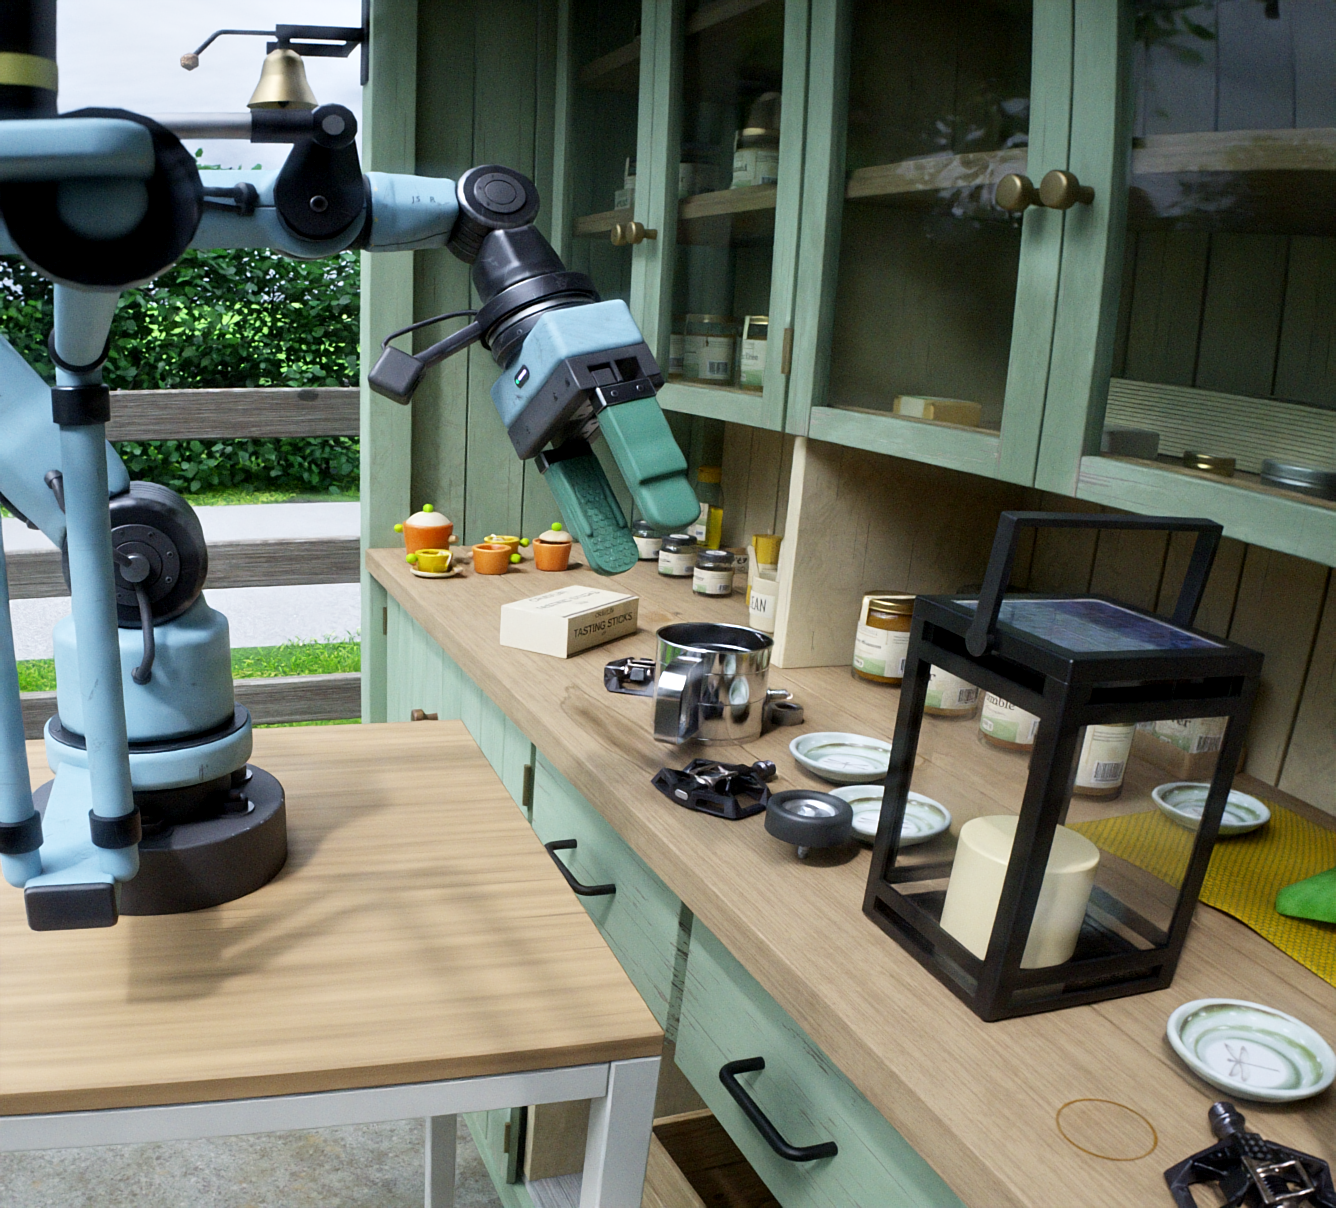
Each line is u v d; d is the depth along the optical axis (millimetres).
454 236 637
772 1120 801
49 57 195
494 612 1505
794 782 976
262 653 4196
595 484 660
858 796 907
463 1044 560
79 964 619
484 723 1435
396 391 611
